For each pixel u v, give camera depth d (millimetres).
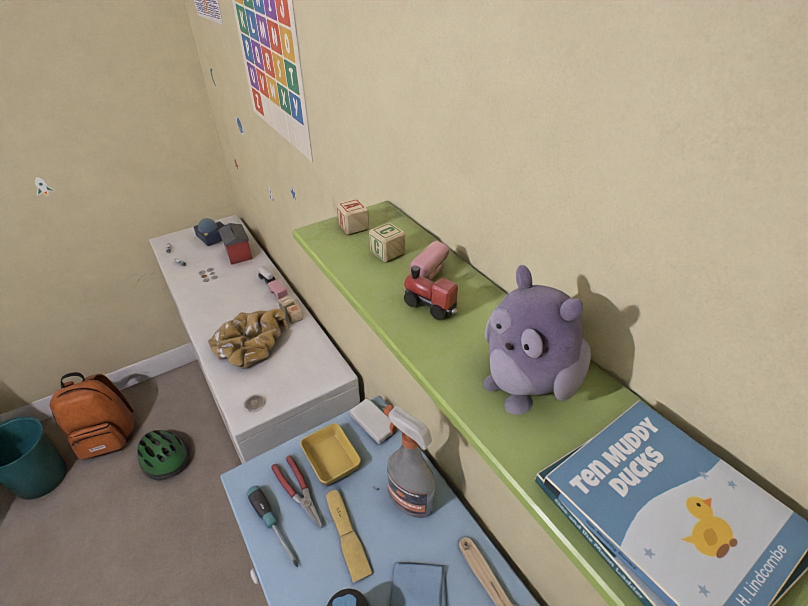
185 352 2370
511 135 550
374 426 1146
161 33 1626
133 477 1940
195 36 1654
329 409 1378
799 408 387
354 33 762
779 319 376
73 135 1649
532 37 478
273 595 893
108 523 1799
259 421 1255
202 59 1686
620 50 407
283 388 1338
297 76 1015
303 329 1519
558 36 453
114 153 1745
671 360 474
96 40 1544
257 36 1134
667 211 423
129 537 1759
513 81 519
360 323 1242
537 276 598
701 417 468
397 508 1017
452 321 612
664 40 375
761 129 341
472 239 688
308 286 1554
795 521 390
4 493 1892
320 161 1079
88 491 1896
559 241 545
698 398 463
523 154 545
